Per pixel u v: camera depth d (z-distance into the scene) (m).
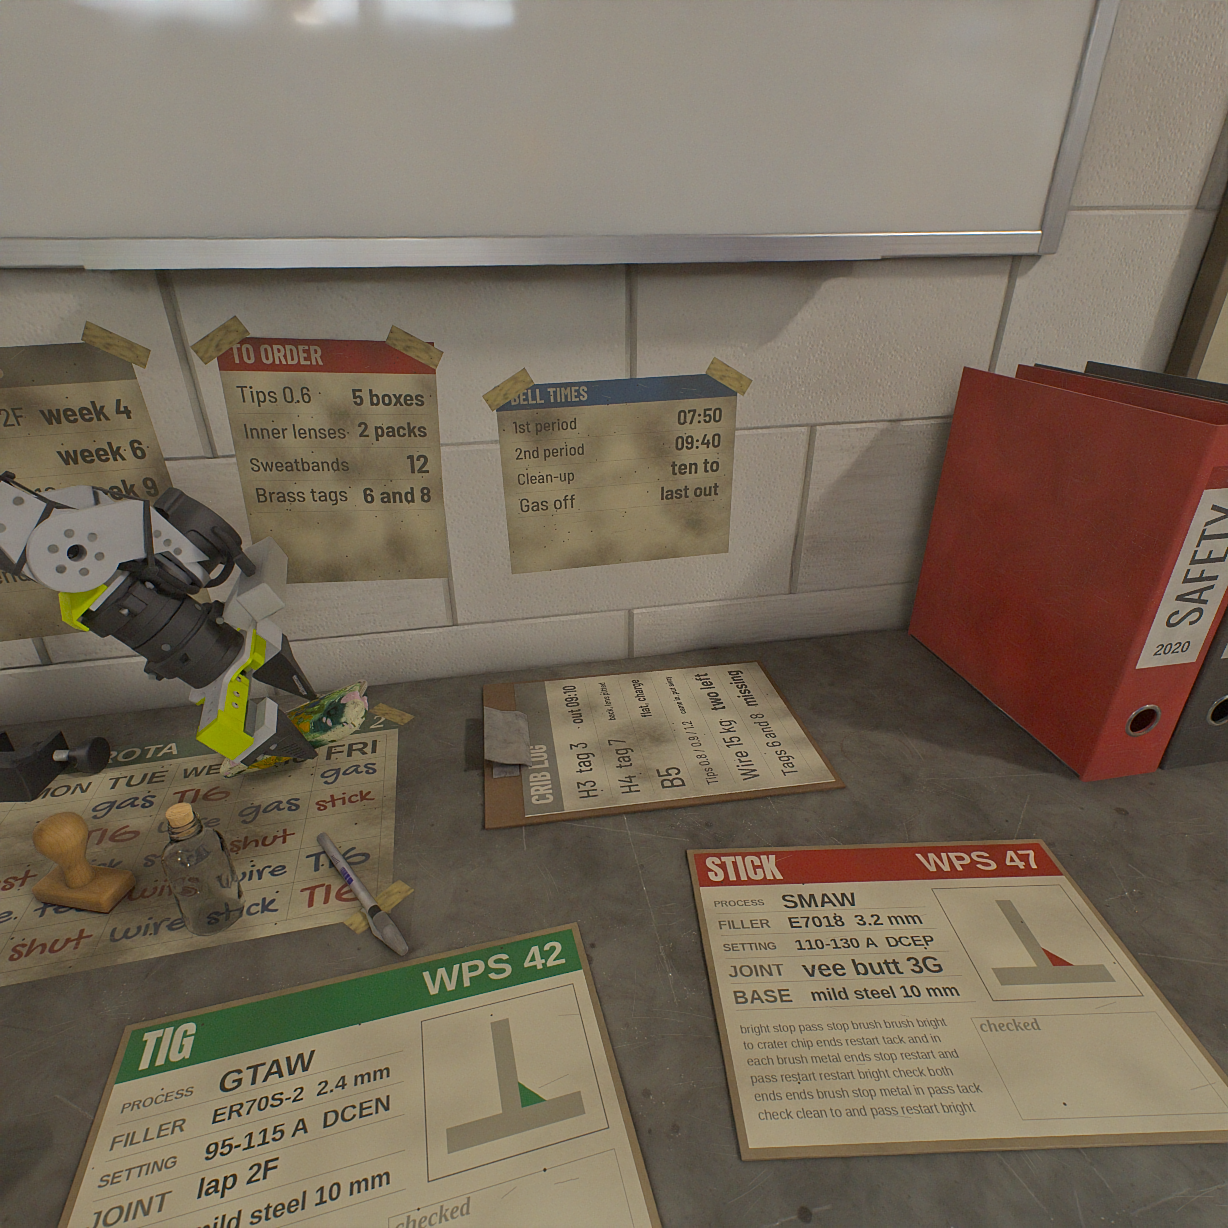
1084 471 0.625
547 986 0.480
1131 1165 0.389
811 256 0.656
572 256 0.618
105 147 0.566
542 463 0.752
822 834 0.604
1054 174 0.712
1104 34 0.661
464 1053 0.441
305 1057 0.440
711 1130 0.404
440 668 0.841
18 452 0.657
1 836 0.609
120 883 0.543
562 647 0.860
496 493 0.760
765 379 0.761
